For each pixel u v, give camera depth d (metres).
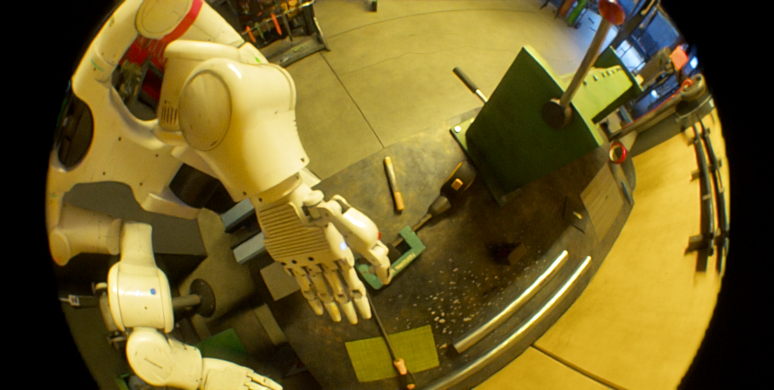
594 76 0.275
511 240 0.513
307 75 1.636
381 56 1.694
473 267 0.499
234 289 1.285
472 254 0.504
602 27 0.092
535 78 0.262
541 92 0.268
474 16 1.943
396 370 0.442
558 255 0.483
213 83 0.094
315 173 1.394
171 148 0.276
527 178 0.417
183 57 0.086
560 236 0.519
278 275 0.384
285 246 0.195
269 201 0.162
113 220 0.191
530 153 0.373
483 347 0.458
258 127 0.126
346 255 0.215
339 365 0.441
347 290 0.244
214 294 1.263
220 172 0.129
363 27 1.791
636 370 0.175
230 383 0.198
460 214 0.522
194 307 1.199
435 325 0.470
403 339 0.459
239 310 1.238
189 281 1.263
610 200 0.550
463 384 0.435
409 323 0.470
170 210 0.346
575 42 2.119
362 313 0.238
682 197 0.384
